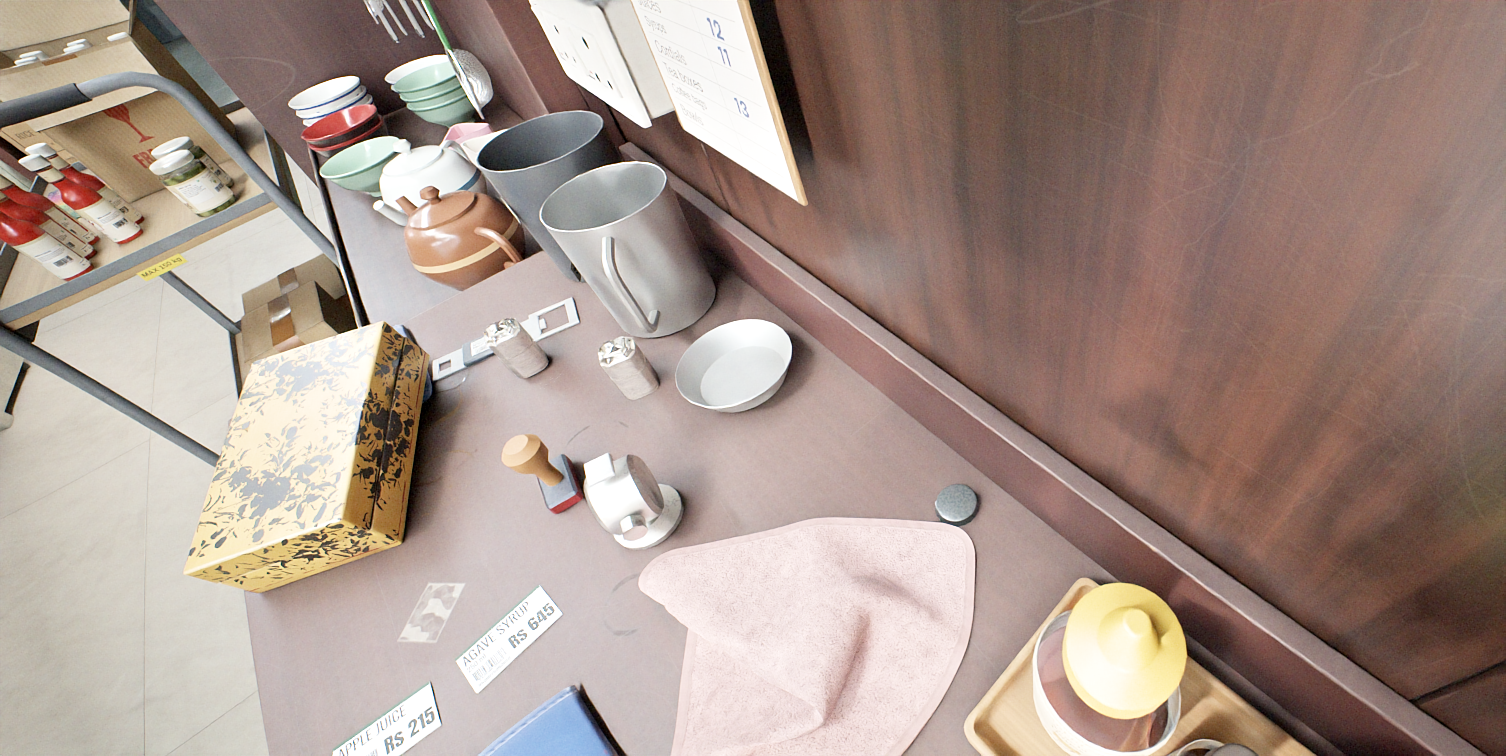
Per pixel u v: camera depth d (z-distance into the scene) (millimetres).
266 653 318
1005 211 255
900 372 407
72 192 839
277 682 307
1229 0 143
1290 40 139
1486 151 123
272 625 330
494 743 282
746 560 365
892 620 334
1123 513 319
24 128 2077
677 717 306
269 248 2084
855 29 251
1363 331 171
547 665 324
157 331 1761
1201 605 304
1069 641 205
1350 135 142
